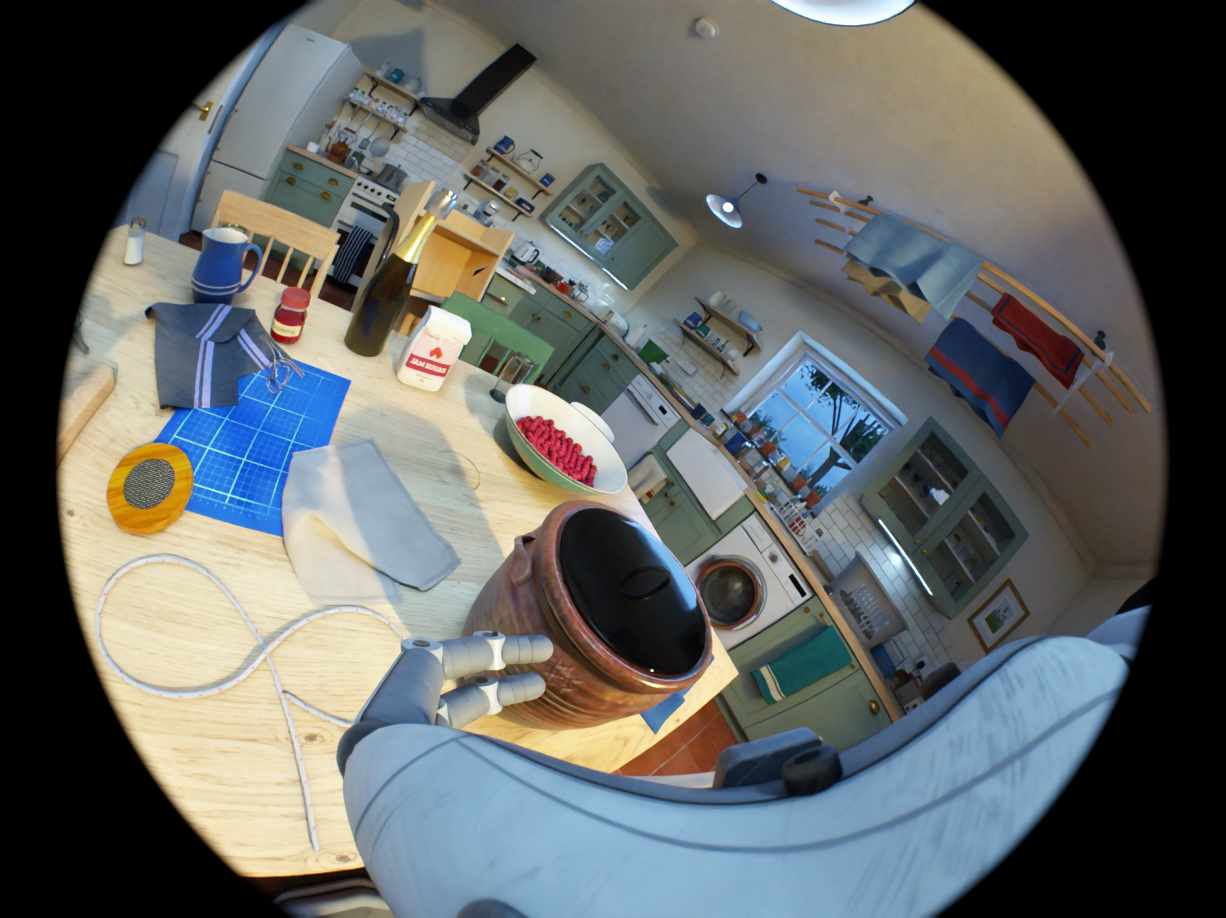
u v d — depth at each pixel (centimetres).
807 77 45.5
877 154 58.9
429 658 7.7
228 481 15.1
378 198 132.9
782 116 77.1
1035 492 77.2
